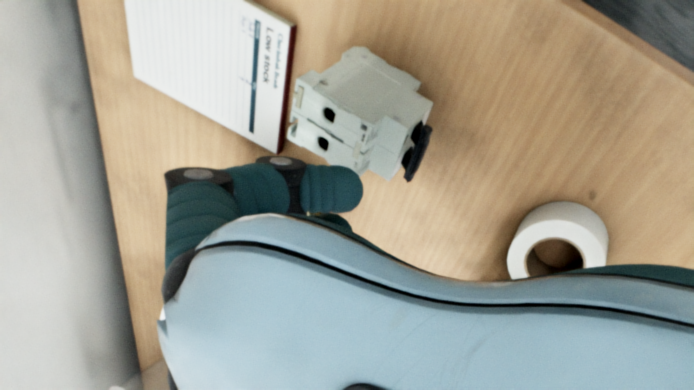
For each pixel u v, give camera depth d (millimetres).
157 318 624
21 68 375
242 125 373
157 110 399
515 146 322
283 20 313
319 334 55
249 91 352
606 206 330
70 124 441
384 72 302
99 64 387
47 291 522
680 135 286
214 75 352
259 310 58
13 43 360
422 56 303
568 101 293
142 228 509
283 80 337
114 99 406
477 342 50
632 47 265
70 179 473
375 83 290
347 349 54
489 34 283
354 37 309
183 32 337
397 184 372
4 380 532
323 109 269
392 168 296
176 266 67
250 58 334
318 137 283
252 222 62
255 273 58
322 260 58
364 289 56
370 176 375
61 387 635
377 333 54
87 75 431
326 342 55
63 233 501
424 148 290
